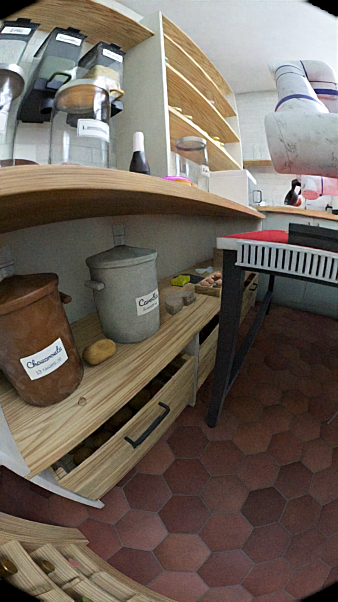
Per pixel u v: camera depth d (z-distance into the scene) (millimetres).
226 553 156
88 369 418
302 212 1129
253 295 1465
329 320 1270
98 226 649
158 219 926
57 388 301
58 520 223
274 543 144
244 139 1531
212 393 551
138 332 505
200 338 883
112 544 189
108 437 474
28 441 212
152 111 447
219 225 1535
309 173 268
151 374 411
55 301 305
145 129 496
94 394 346
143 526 269
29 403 284
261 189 1708
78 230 583
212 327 1082
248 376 881
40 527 114
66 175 146
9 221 231
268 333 1217
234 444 548
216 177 1013
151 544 206
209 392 812
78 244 598
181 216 1093
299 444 473
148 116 464
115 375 403
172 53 354
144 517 301
